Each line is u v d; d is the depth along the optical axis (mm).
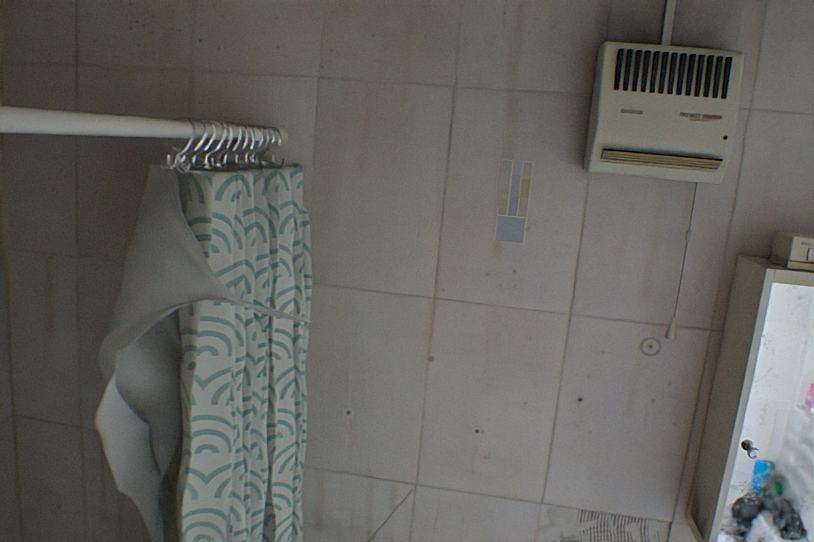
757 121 1161
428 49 1240
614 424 1311
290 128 1316
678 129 1091
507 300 1303
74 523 1601
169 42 1327
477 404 1355
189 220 907
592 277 1265
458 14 1219
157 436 1087
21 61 1394
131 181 1399
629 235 1238
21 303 1508
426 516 1423
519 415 1343
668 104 1092
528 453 1355
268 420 1178
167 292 882
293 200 1212
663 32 1148
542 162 1242
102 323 1478
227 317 976
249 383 1089
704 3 1140
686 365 1264
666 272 1238
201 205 884
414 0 1228
